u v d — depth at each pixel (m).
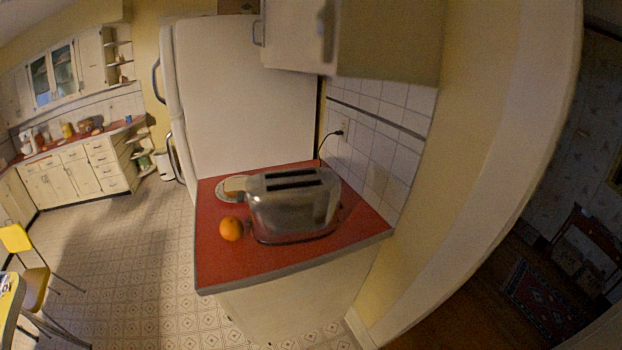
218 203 0.729
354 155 0.797
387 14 0.275
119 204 1.888
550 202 1.227
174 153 2.605
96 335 0.661
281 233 0.537
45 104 1.219
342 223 0.669
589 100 0.634
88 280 0.991
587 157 0.769
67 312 0.670
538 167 0.215
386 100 0.574
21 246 0.436
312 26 0.295
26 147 1.009
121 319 0.849
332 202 0.536
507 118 0.259
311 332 1.036
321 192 0.514
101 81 1.469
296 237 0.558
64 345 0.447
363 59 0.308
